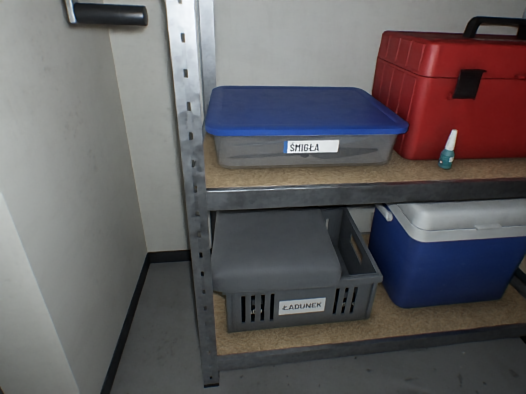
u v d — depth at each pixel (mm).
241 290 721
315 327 848
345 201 607
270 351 785
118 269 855
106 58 798
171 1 422
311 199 594
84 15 413
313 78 941
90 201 698
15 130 465
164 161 990
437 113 654
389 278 937
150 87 888
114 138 842
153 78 879
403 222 842
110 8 416
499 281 912
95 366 709
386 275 956
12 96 460
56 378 611
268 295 784
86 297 673
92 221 706
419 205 792
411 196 623
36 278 507
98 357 725
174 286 1064
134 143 952
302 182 597
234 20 844
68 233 605
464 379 841
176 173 1013
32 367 589
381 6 879
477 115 669
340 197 601
